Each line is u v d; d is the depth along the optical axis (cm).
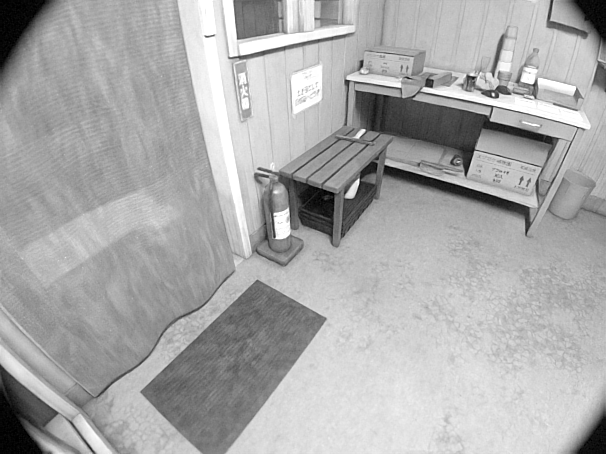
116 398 106.0
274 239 157.4
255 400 107.1
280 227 152.0
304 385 112.0
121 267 95.8
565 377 108.2
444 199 207.8
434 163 196.4
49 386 82.0
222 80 111.7
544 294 141.8
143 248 101.9
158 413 102.7
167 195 98.6
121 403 104.6
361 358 120.1
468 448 92.4
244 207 149.5
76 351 89.1
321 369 116.8
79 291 82.5
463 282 149.8
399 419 101.5
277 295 144.7
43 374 85.9
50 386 83.2
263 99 134.5
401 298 143.0
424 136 240.3
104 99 72.4
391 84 172.0
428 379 112.5
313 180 145.3
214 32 98.0
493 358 117.6
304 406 105.9
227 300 143.2
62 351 84.6
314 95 167.1
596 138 172.0
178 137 97.7
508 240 173.8
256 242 167.6
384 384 111.7
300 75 150.1
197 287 126.9
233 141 128.0
